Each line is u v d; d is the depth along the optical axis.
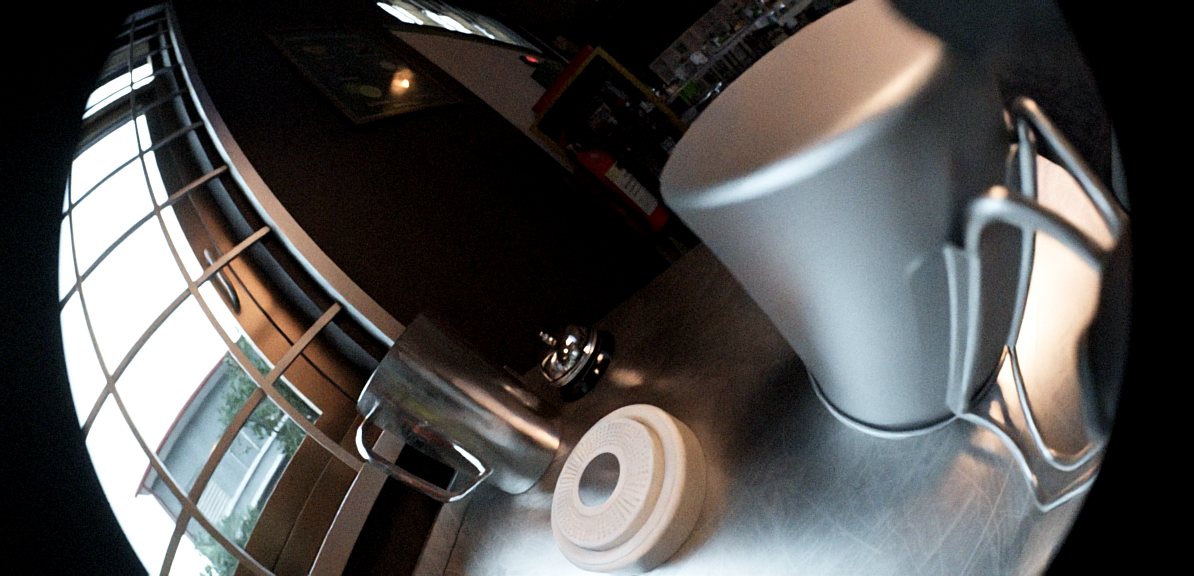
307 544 0.149
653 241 1.031
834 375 0.065
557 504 0.143
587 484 0.137
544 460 0.219
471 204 0.617
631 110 0.999
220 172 0.199
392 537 0.196
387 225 0.433
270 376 0.189
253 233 0.241
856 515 0.055
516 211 0.719
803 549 0.061
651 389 0.197
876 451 0.065
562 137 0.966
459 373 0.207
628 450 0.138
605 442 0.154
